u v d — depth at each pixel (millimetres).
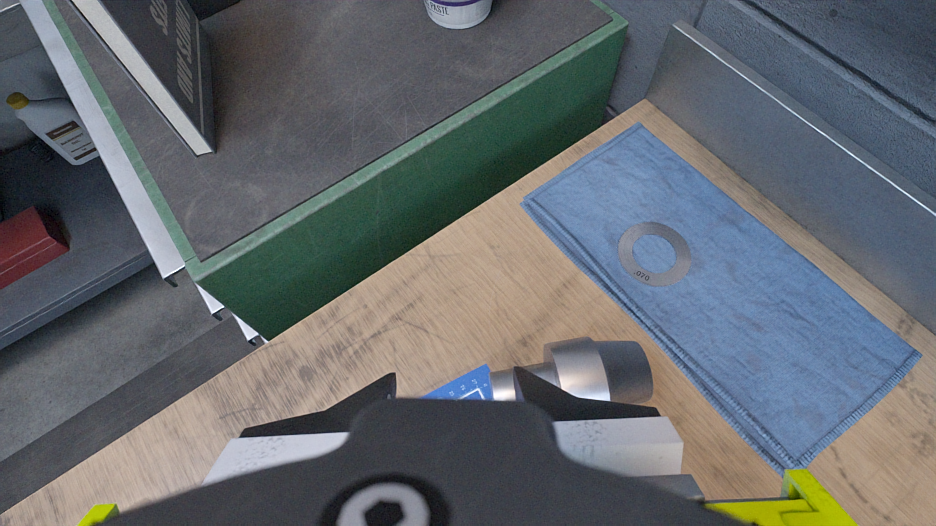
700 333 421
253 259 431
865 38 370
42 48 1400
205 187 443
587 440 138
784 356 412
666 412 401
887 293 432
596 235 467
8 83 1412
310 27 526
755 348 416
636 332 430
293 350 435
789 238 462
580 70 523
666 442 136
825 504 127
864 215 410
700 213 474
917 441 385
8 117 1471
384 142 457
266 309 496
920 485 372
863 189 398
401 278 461
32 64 1413
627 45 564
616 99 629
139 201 476
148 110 485
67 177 1384
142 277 1492
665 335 421
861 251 430
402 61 499
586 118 608
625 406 157
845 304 430
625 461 137
